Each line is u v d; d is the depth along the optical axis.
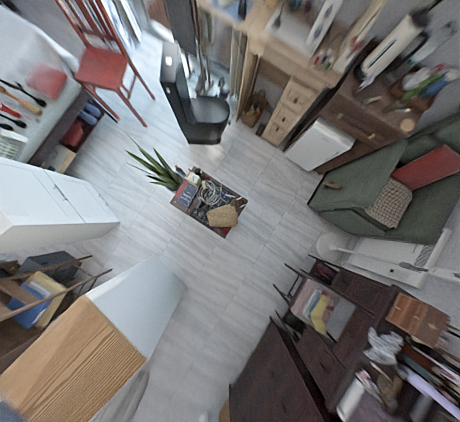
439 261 0.878
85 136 1.355
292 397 0.854
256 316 1.442
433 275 0.741
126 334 0.695
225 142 1.521
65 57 1.130
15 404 0.645
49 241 0.977
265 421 0.916
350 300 0.896
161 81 0.786
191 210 0.882
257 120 1.461
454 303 0.751
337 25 0.782
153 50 1.557
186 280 1.448
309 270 1.471
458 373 0.642
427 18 0.570
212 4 0.775
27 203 0.833
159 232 1.466
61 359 0.657
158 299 1.022
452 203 0.879
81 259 1.329
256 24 0.775
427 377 0.630
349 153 1.083
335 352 0.822
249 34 0.787
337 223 1.309
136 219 1.469
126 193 1.479
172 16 0.991
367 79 0.719
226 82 1.548
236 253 1.468
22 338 0.914
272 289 1.457
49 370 0.654
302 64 0.771
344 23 0.785
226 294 1.447
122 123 1.513
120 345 0.664
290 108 1.034
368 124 0.848
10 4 1.504
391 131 0.815
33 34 0.989
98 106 1.277
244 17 0.765
